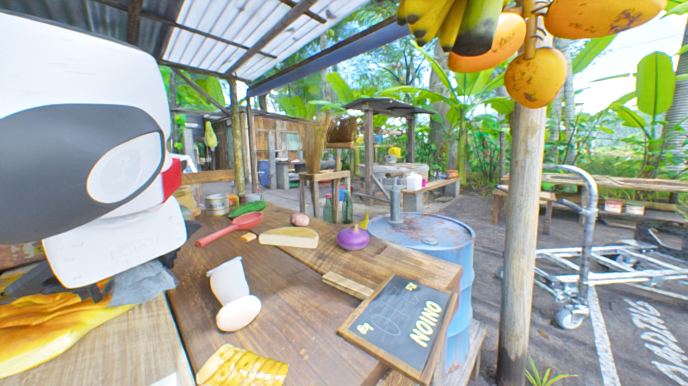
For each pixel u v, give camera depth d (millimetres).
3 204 79
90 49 122
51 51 110
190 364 231
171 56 1903
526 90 501
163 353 233
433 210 2987
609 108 3627
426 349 230
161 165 162
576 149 3480
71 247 188
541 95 497
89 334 258
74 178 93
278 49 1904
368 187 3208
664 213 2209
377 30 1128
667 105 2962
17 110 84
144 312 293
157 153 154
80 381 205
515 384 721
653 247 1366
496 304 1173
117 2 1279
